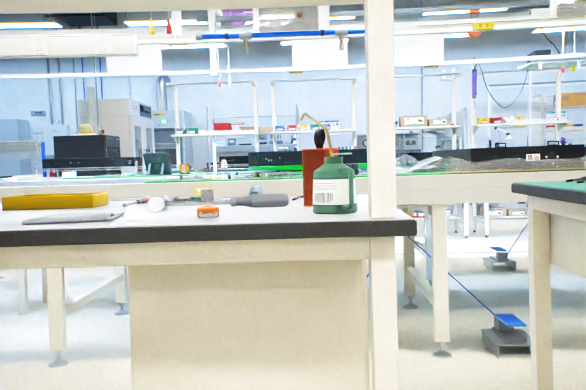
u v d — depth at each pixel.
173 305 1.156
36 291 4.503
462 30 3.054
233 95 12.424
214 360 1.159
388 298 1.006
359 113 12.360
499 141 12.300
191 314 1.156
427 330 3.170
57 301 2.795
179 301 1.155
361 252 1.003
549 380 1.607
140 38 3.109
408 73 12.284
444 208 2.714
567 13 3.045
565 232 1.495
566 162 2.674
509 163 2.682
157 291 1.155
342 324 1.147
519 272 4.659
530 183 1.560
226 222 0.995
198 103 12.457
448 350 2.844
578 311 3.505
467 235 6.847
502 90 12.243
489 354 2.781
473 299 3.824
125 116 9.263
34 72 12.533
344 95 12.350
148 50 4.306
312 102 12.379
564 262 1.507
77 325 3.499
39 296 4.325
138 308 1.158
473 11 4.354
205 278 1.151
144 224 1.005
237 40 3.093
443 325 2.743
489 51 12.210
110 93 12.506
